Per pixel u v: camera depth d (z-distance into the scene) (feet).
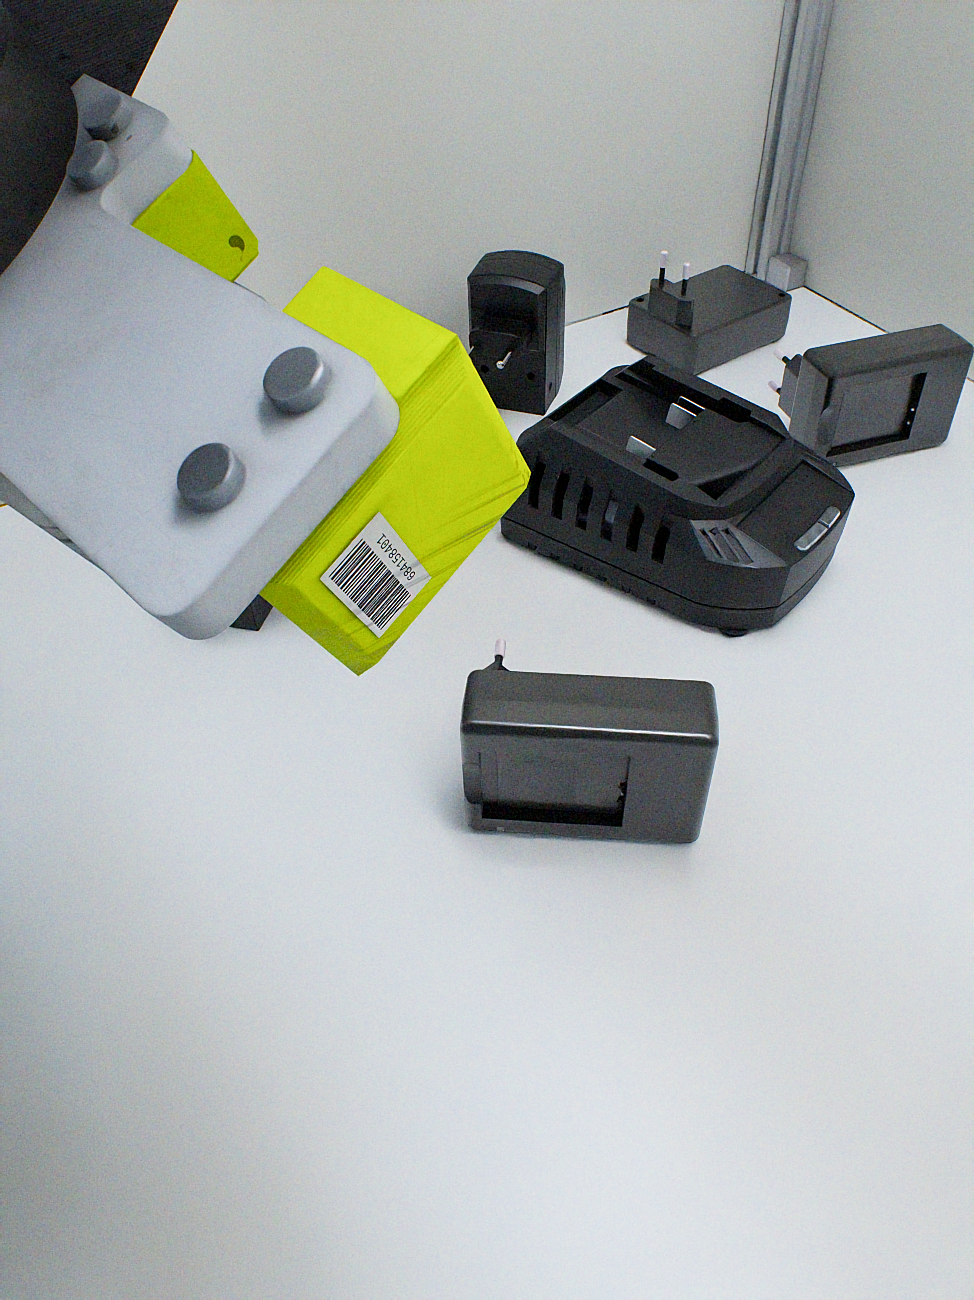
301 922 1.107
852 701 1.311
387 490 0.291
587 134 1.796
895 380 1.593
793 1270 0.851
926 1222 0.873
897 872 1.128
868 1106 0.947
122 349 0.311
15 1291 0.853
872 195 1.901
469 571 1.516
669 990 1.038
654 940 1.079
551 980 1.050
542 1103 0.961
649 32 1.727
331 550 0.287
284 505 0.264
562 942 1.081
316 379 0.267
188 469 0.270
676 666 1.365
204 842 1.185
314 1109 0.962
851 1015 1.012
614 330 2.031
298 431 0.271
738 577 1.324
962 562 1.499
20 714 1.337
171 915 1.117
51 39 0.376
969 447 1.711
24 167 0.347
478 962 1.067
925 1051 0.982
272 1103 0.967
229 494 0.267
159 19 0.402
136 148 0.355
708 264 2.144
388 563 0.308
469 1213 0.893
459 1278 0.855
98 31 0.387
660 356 1.920
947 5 1.612
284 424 0.274
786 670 1.353
